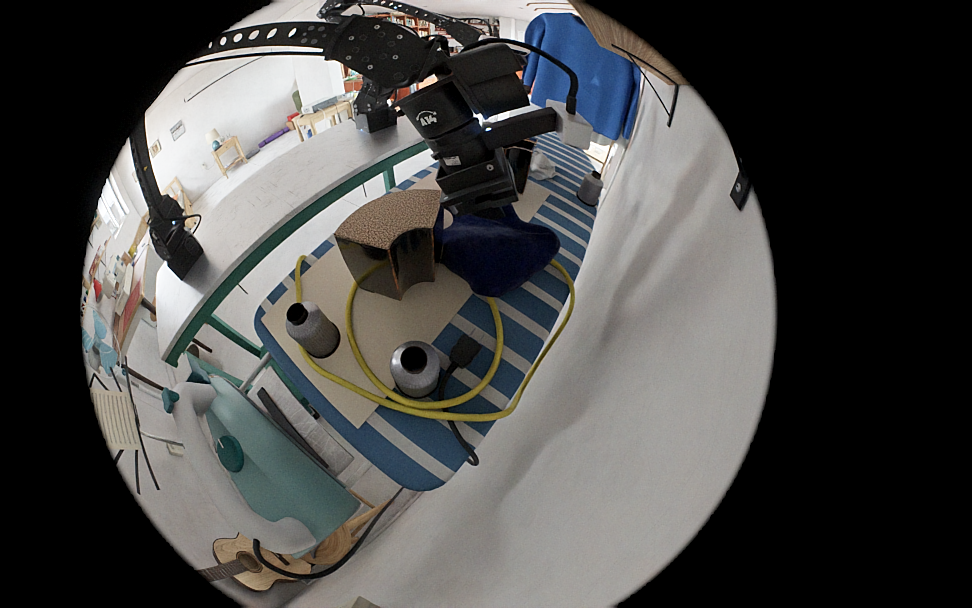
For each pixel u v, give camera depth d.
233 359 1.204
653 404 0.104
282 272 1.481
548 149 0.535
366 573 0.312
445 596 0.102
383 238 0.231
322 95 1.809
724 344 0.052
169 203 0.246
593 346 0.302
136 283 0.616
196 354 1.042
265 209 0.438
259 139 2.773
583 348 0.345
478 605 0.068
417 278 0.316
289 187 0.469
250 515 0.101
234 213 0.454
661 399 0.098
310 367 0.284
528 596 0.053
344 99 1.766
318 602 0.206
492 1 1.012
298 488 0.167
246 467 0.163
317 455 0.240
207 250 0.402
